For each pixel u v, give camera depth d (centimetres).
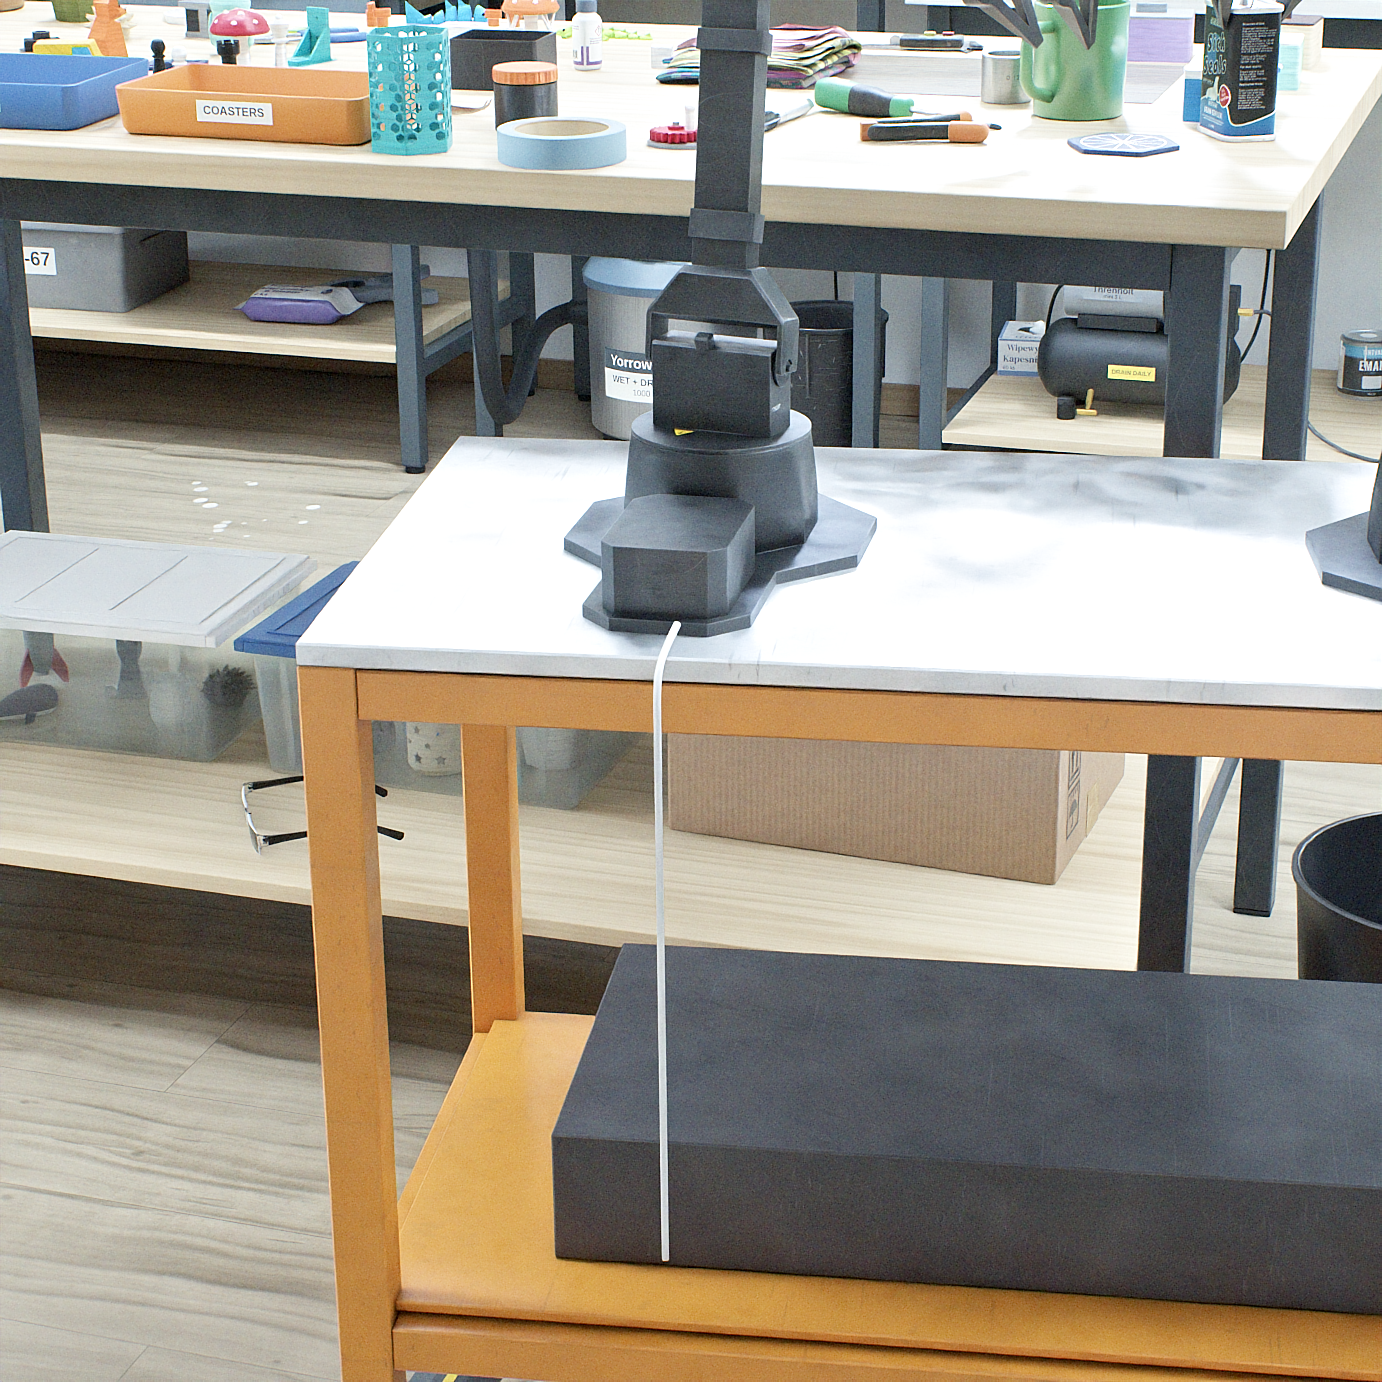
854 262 228.3
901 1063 209.9
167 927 307.6
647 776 288.1
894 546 197.8
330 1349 233.4
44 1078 276.5
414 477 463.1
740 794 271.4
